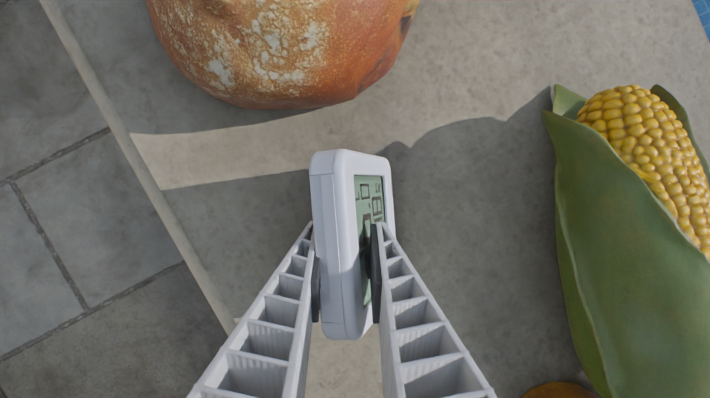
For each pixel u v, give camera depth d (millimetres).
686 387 138
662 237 135
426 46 181
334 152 120
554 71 189
